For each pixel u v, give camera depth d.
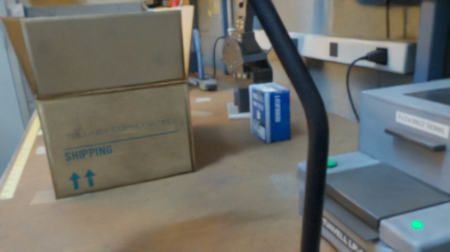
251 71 1.074
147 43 0.596
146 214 0.558
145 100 0.626
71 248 0.487
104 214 0.565
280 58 0.267
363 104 0.499
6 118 2.655
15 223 0.555
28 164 0.778
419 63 0.676
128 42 0.586
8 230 0.538
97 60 0.579
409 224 0.348
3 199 0.632
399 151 0.451
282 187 0.616
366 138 0.504
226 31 1.607
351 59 0.849
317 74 1.071
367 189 0.416
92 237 0.509
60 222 0.551
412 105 0.422
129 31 0.581
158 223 0.533
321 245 0.463
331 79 1.012
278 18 0.267
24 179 0.706
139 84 0.614
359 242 0.394
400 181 0.430
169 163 0.670
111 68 0.590
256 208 0.557
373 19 0.830
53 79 0.567
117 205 0.590
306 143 0.801
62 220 0.556
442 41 0.652
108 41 0.575
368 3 0.837
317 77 1.073
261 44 1.276
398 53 0.718
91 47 0.570
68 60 0.565
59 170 0.608
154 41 0.599
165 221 0.537
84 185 0.628
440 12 0.634
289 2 1.155
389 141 0.464
